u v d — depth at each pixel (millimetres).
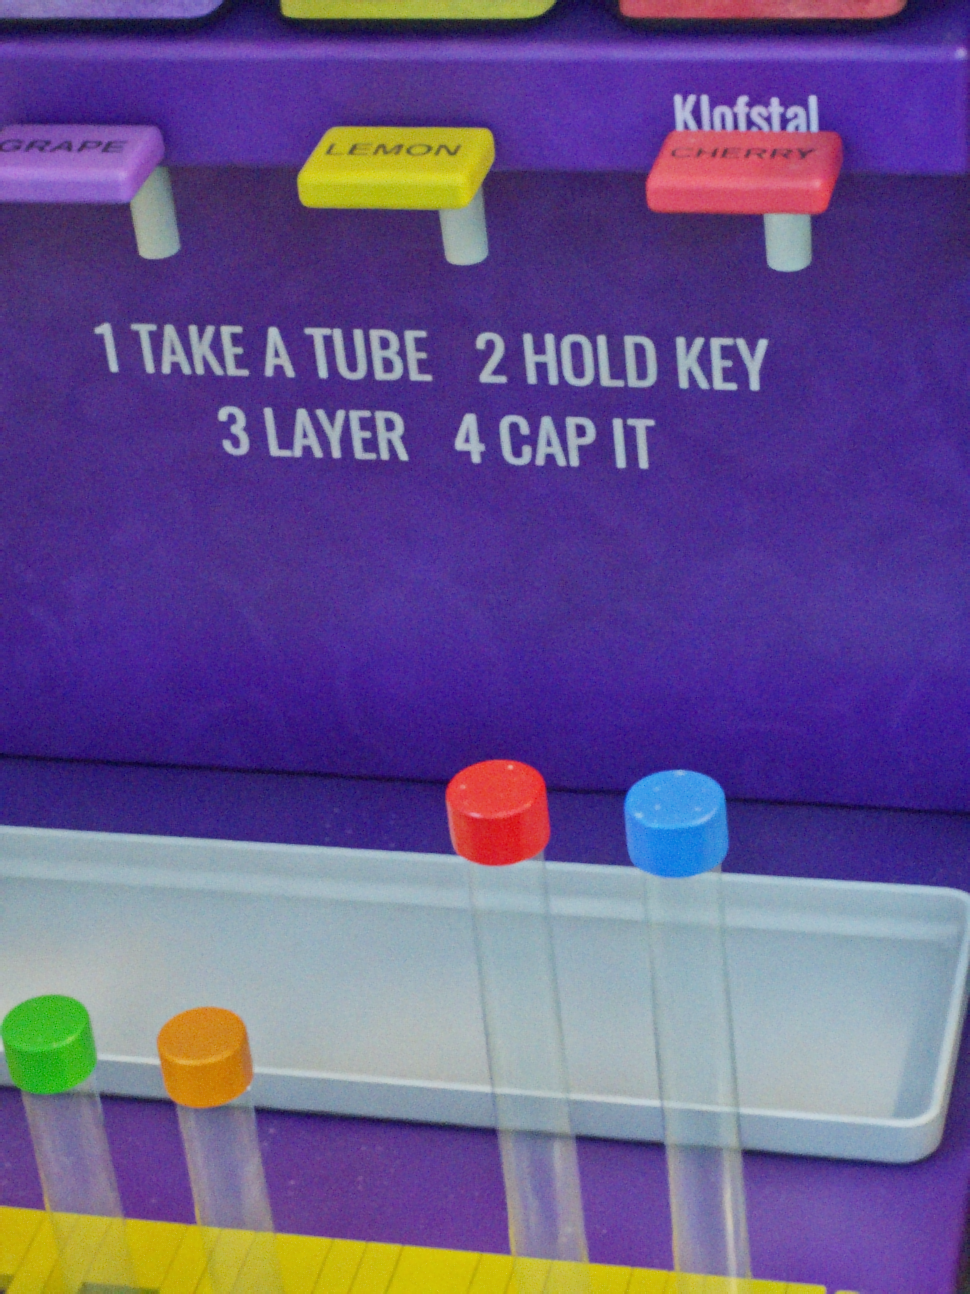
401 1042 1005
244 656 1110
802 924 1032
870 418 1004
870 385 997
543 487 1045
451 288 1014
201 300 1037
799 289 985
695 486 1032
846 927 1029
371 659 1098
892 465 1011
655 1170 950
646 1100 949
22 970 1054
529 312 1012
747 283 988
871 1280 905
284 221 1015
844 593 1040
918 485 1013
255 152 860
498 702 1096
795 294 987
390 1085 968
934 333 983
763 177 797
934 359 988
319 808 1118
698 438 1022
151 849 1083
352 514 1068
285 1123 983
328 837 1103
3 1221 891
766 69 813
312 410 1050
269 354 1042
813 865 1064
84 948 1060
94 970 1050
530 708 1094
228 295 1034
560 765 1104
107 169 839
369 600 1085
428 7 834
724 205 801
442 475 1052
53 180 842
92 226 1032
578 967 1027
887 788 1077
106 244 1034
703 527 1039
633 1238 928
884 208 964
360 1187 957
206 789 1134
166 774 1144
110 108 863
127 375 1059
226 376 1051
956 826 1074
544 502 1048
